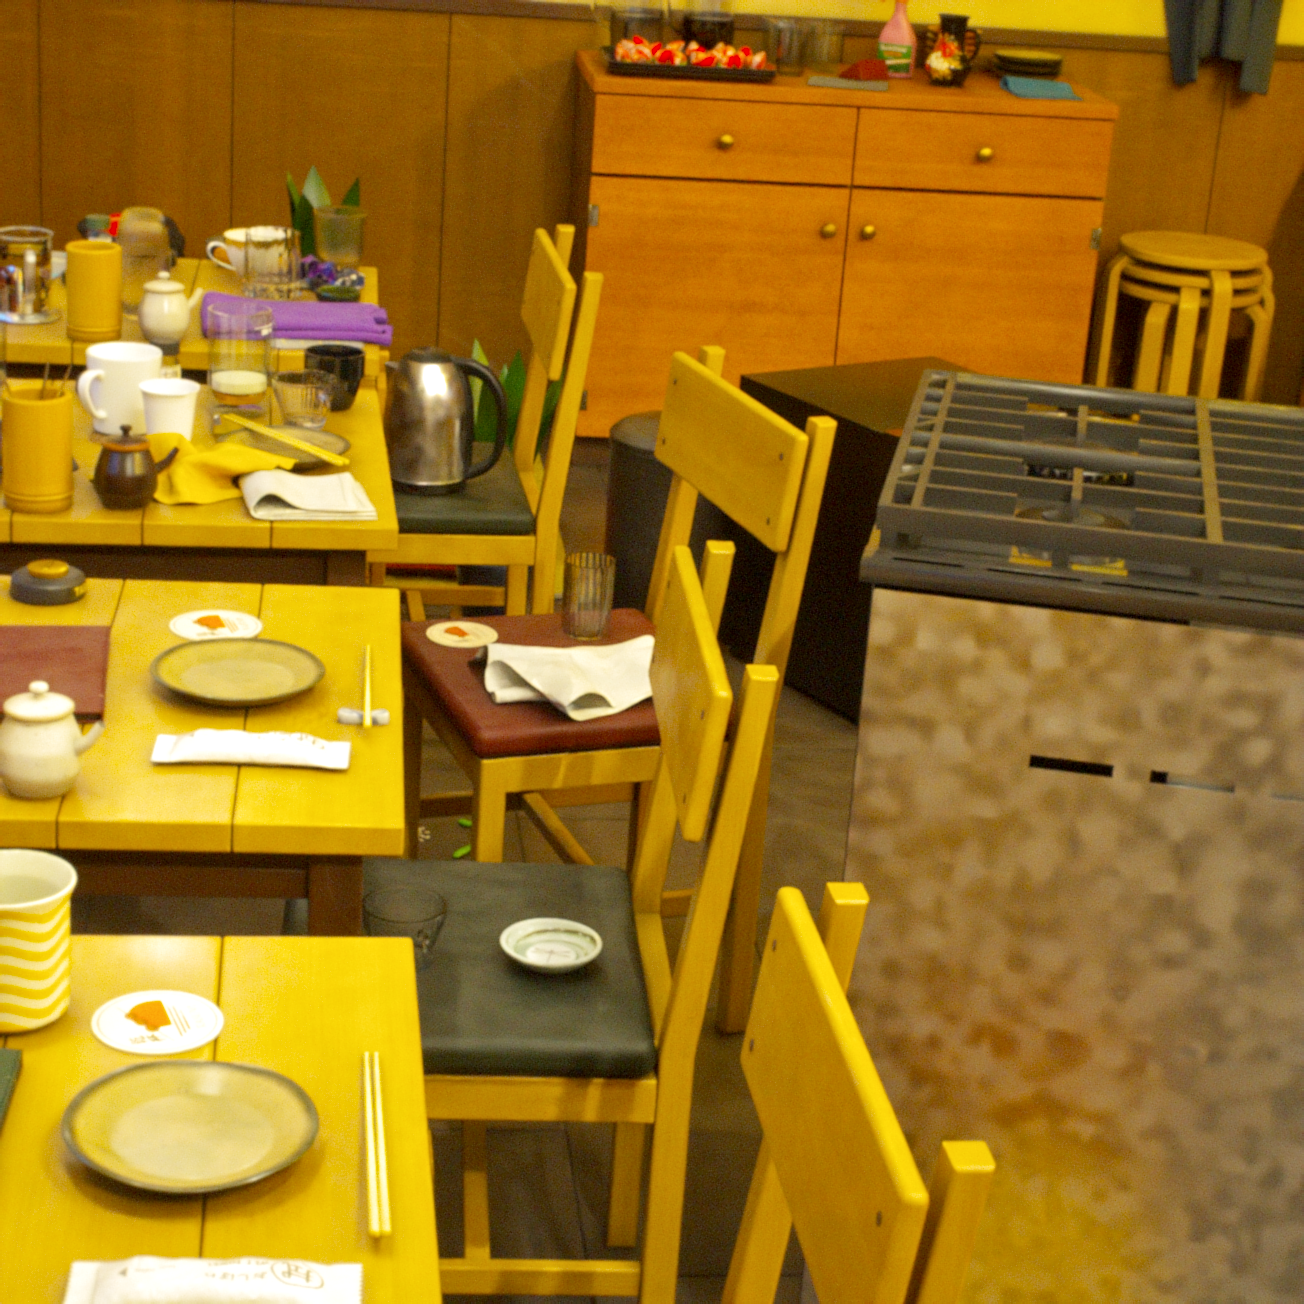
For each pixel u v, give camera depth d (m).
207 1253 1.524
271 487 2.873
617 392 5.576
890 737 2.181
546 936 2.490
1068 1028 2.240
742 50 5.592
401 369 3.839
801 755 4.185
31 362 3.550
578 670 3.127
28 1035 1.752
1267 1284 2.287
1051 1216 2.303
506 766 3.039
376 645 2.512
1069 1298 2.327
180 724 2.289
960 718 2.165
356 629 2.551
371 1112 1.671
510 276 5.918
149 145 5.726
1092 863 2.186
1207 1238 2.283
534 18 5.723
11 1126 1.641
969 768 2.178
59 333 3.602
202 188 5.771
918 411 2.498
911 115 5.438
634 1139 2.765
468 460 3.895
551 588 3.876
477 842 3.062
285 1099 1.662
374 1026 1.796
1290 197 6.059
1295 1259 2.274
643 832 2.656
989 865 2.203
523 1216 2.857
